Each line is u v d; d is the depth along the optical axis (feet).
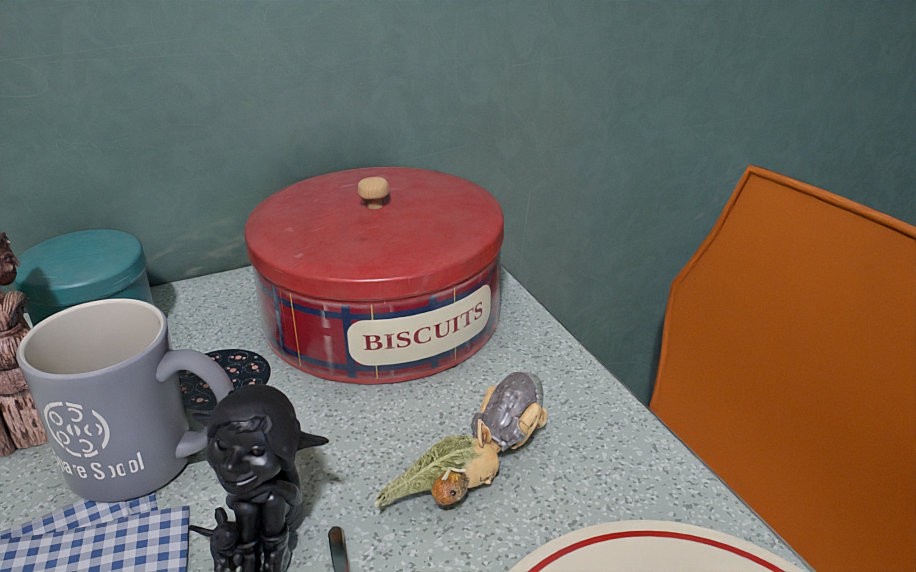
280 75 2.087
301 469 1.565
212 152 2.110
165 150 2.057
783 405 2.432
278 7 2.004
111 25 1.869
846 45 2.874
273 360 1.887
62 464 1.459
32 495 1.516
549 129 2.516
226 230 2.230
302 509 1.474
